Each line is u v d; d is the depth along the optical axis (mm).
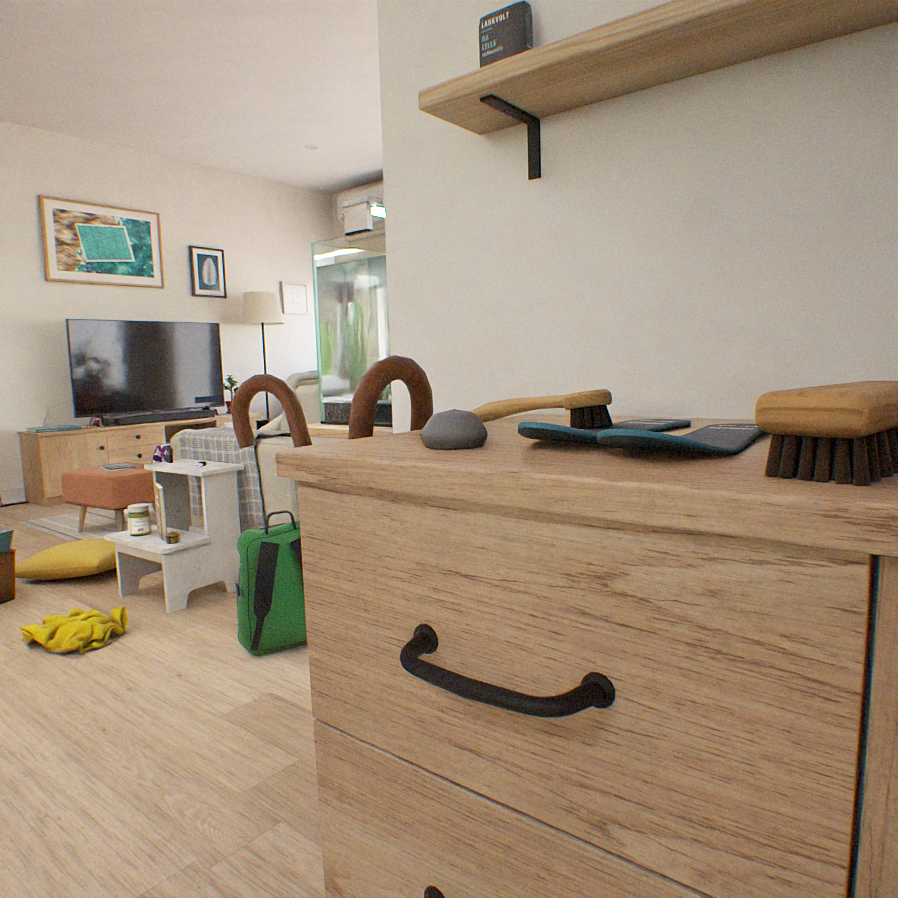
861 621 289
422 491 426
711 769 340
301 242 6501
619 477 352
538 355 820
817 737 306
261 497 2583
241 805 1317
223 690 1805
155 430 5000
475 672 432
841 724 299
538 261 805
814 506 286
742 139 648
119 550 2551
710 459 405
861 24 562
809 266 625
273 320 5798
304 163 5709
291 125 4796
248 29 3395
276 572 1992
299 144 5215
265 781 1395
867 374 605
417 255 921
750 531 304
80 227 4864
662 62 635
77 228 4848
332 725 540
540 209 796
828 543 284
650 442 402
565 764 396
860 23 560
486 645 424
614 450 458
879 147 578
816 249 620
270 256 6228
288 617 2016
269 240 6209
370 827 518
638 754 365
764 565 313
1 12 3097
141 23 3280
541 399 611
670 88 685
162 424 5029
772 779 321
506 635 413
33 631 2081
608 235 746
